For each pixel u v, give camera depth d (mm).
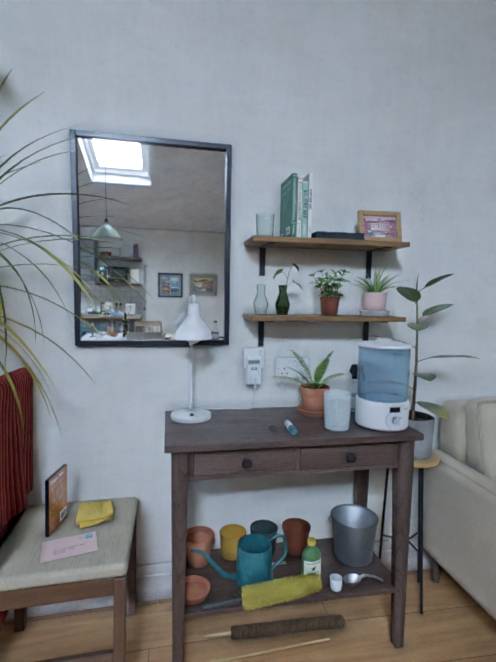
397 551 1554
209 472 1403
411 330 1947
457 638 1647
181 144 1656
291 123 1761
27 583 1231
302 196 1610
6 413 1374
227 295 1740
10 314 1619
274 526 1802
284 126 1756
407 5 1813
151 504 1784
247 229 1763
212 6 1665
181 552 1397
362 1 1775
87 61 1597
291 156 1773
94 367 1693
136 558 1791
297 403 1871
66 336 1663
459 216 1943
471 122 1914
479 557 1600
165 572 1806
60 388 1675
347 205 1837
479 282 1992
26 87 1567
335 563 1708
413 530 2036
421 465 1707
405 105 1849
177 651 1428
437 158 1898
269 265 1794
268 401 1844
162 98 1657
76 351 1675
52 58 1575
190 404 1675
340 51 1775
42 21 1560
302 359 1760
